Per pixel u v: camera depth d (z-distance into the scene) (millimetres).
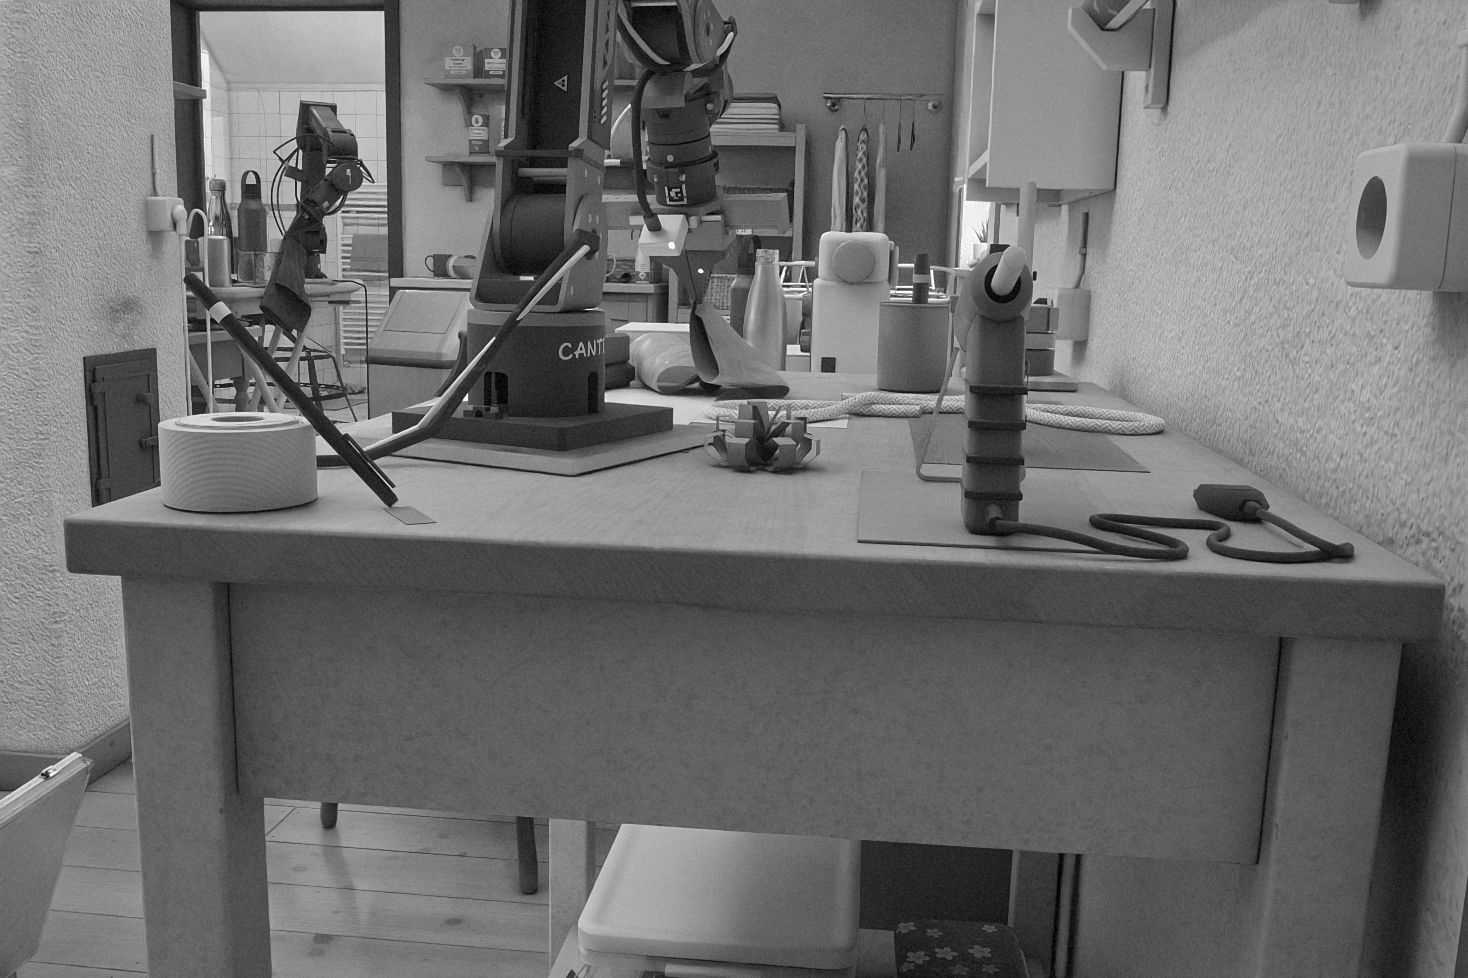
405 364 4510
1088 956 1509
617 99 5366
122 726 2549
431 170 5496
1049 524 682
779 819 671
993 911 1732
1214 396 1067
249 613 682
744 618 654
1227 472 885
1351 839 625
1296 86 884
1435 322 649
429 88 5437
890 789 662
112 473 2483
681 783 673
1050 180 1554
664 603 626
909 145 5278
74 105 2328
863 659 652
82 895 2030
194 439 658
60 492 2342
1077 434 1056
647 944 1248
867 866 1739
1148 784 648
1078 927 1584
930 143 5268
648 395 1266
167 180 2651
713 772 670
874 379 1504
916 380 1352
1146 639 635
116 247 2482
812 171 5335
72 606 2392
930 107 5237
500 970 1855
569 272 874
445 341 4470
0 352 2272
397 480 774
